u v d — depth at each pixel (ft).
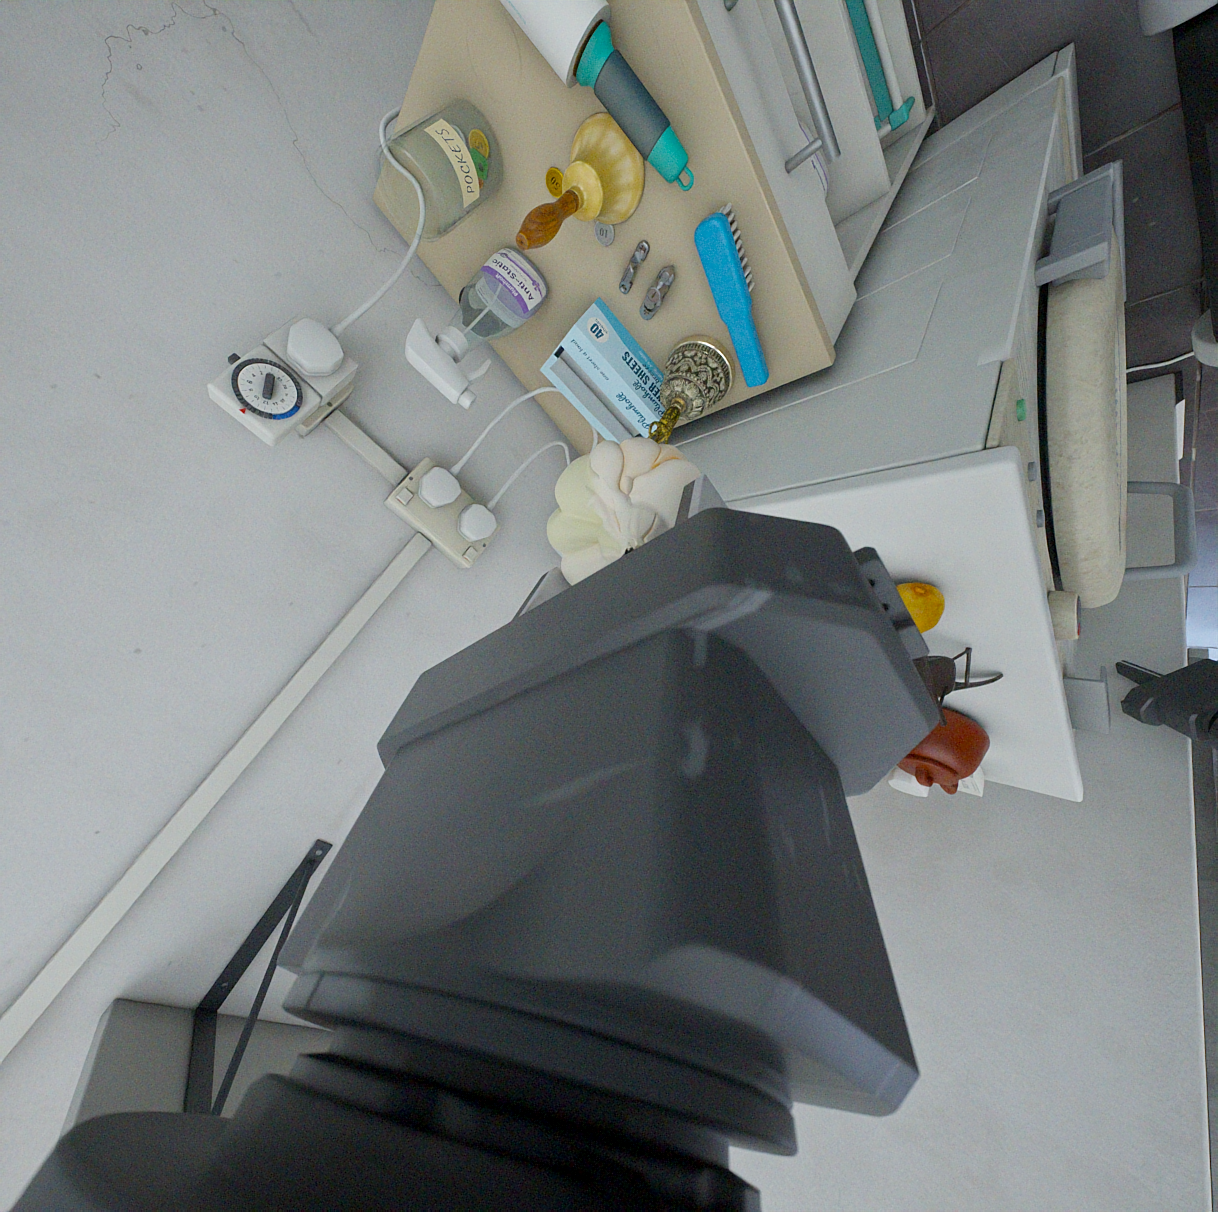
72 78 1.447
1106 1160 1.506
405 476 2.046
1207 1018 1.584
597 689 0.208
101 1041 1.350
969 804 2.298
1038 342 1.619
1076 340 1.436
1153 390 3.028
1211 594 4.029
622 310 1.802
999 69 2.423
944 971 1.998
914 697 0.205
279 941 1.594
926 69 2.536
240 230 1.714
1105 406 1.428
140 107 1.545
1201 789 1.905
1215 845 1.796
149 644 1.554
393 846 0.232
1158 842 1.847
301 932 0.233
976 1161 1.658
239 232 1.712
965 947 2.003
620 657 0.214
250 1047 1.607
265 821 1.757
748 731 0.169
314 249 1.867
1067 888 1.924
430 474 1.946
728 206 1.345
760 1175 1.967
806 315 1.494
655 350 1.874
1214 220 2.114
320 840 1.865
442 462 2.202
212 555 1.660
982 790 2.073
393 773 0.300
